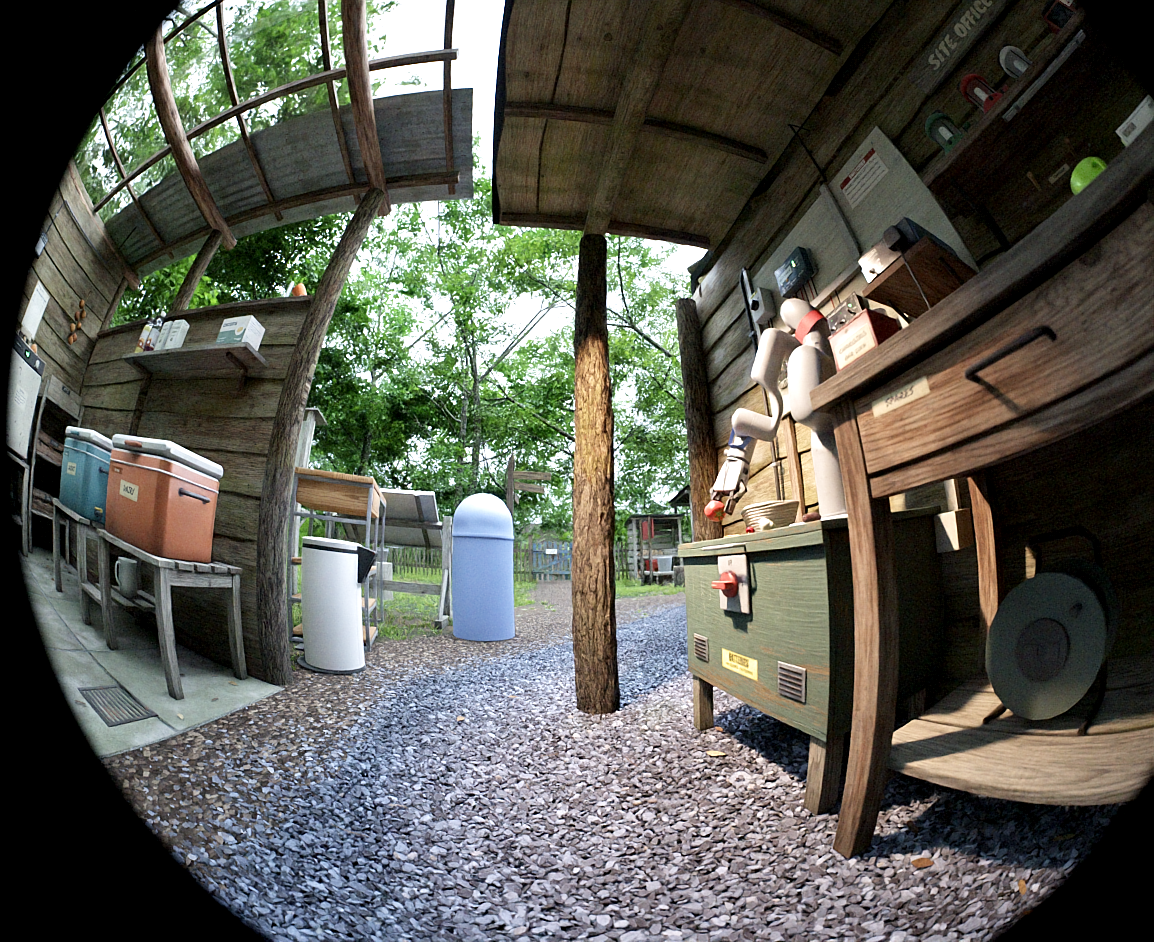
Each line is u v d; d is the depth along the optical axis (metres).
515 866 0.352
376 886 0.184
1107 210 0.098
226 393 1.058
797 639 0.632
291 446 1.124
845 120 0.970
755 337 1.654
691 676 1.558
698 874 0.340
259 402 1.106
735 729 0.984
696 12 0.811
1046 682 0.227
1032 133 0.304
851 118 0.937
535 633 2.670
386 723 0.832
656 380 14.273
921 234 0.582
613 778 0.706
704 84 1.154
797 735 0.828
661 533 9.724
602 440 1.472
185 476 0.632
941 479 0.364
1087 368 0.173
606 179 1.479
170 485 0.556
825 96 1.096
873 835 0.315
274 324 1.211
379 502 2.230
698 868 0.351
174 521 0.560
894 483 0.436
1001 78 0.327
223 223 1.218
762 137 1.412
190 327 1.040
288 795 0.301
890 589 0.439
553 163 1.552
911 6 0.444
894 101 0.732
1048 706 0.203
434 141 1.562
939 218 0.681
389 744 0.705
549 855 0.395
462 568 2.423
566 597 5.569
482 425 26.479
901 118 0.729
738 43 0.935
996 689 0.313
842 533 0.621
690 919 0.222
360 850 0.257
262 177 1.204
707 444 2.016
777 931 0.161
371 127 1.196
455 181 1.778
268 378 1.143
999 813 0.186
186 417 0.950
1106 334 0.145
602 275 1.757
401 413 22.922
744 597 0.813
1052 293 0.202
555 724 1.042
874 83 0.776
